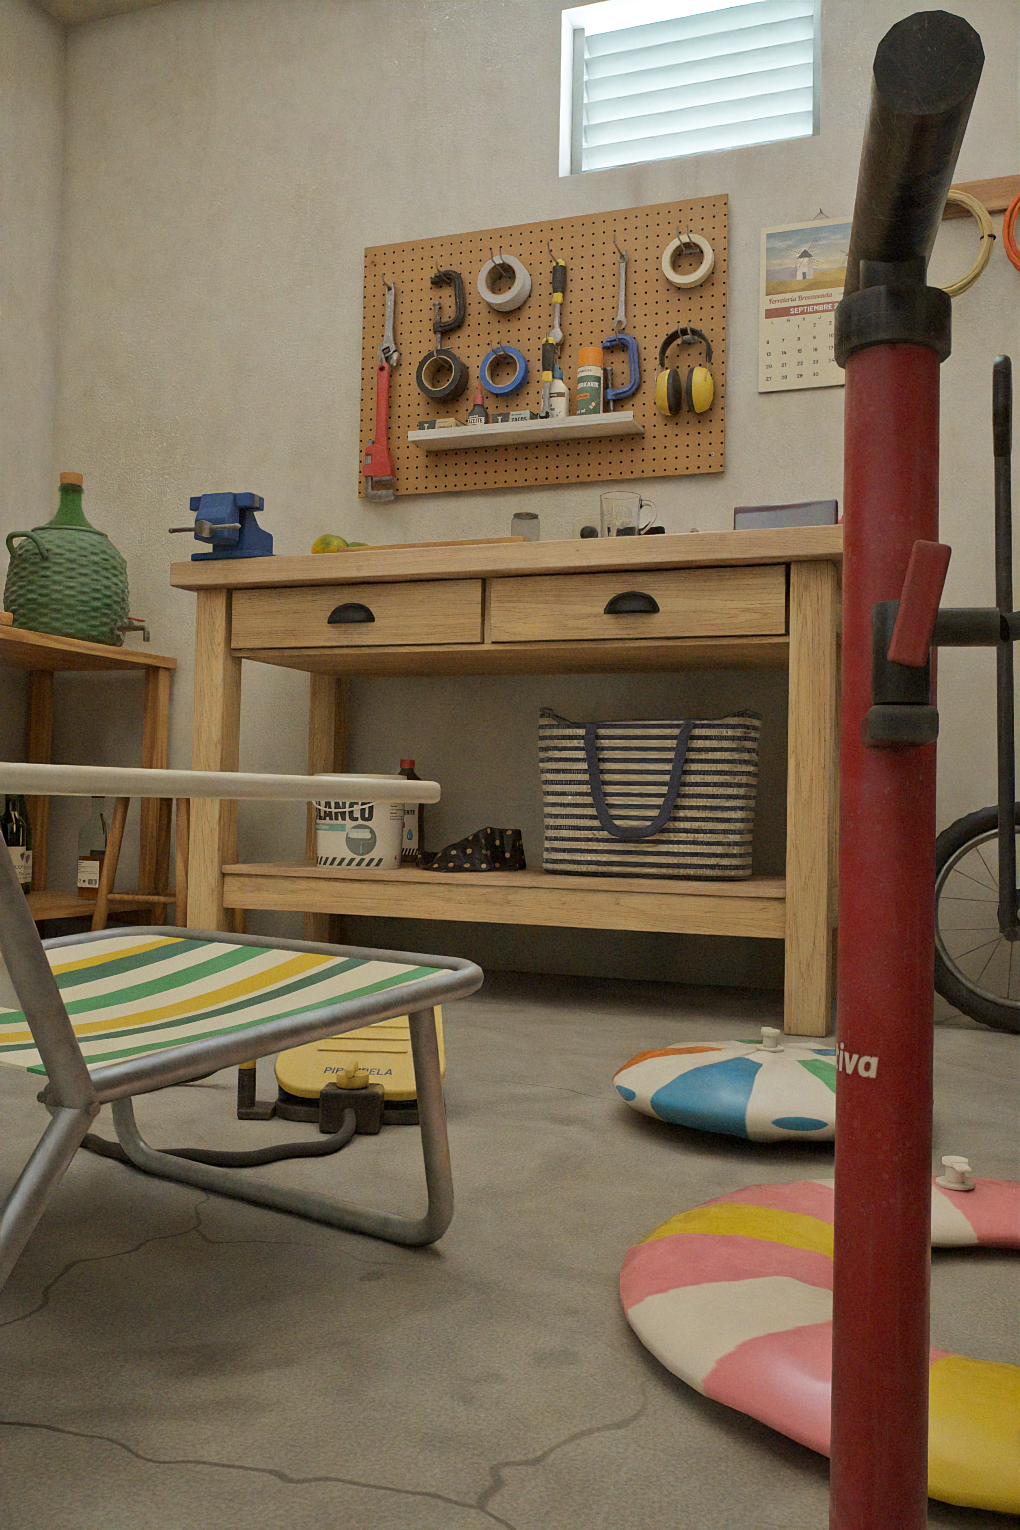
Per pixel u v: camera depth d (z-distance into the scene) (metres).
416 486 3.162
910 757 0.466
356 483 3.249
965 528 2.726
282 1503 0.708
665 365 2.949
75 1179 1.303
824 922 2.230
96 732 3.503
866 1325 0.461
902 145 0.396
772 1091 1.456
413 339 3.181
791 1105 1.424
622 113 3.154
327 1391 0.845
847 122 2.847
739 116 3.050
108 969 1.239
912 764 0.466
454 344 3.141
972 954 2.687
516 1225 1.191
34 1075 1.786
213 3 3.463
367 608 2.581
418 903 2.531
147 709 3.357
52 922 3.531
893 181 0.419
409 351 3.184
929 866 0.468
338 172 3.304
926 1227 0.465
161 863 3.216
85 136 3.599
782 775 2.842
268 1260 1.085
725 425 2.918
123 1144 1.343
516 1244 1.139
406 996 1.018
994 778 2.685
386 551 2.510
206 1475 0.736
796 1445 0.786
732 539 2.269
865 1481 0.459
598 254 3.018
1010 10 2.734
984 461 2.717
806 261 2.859
